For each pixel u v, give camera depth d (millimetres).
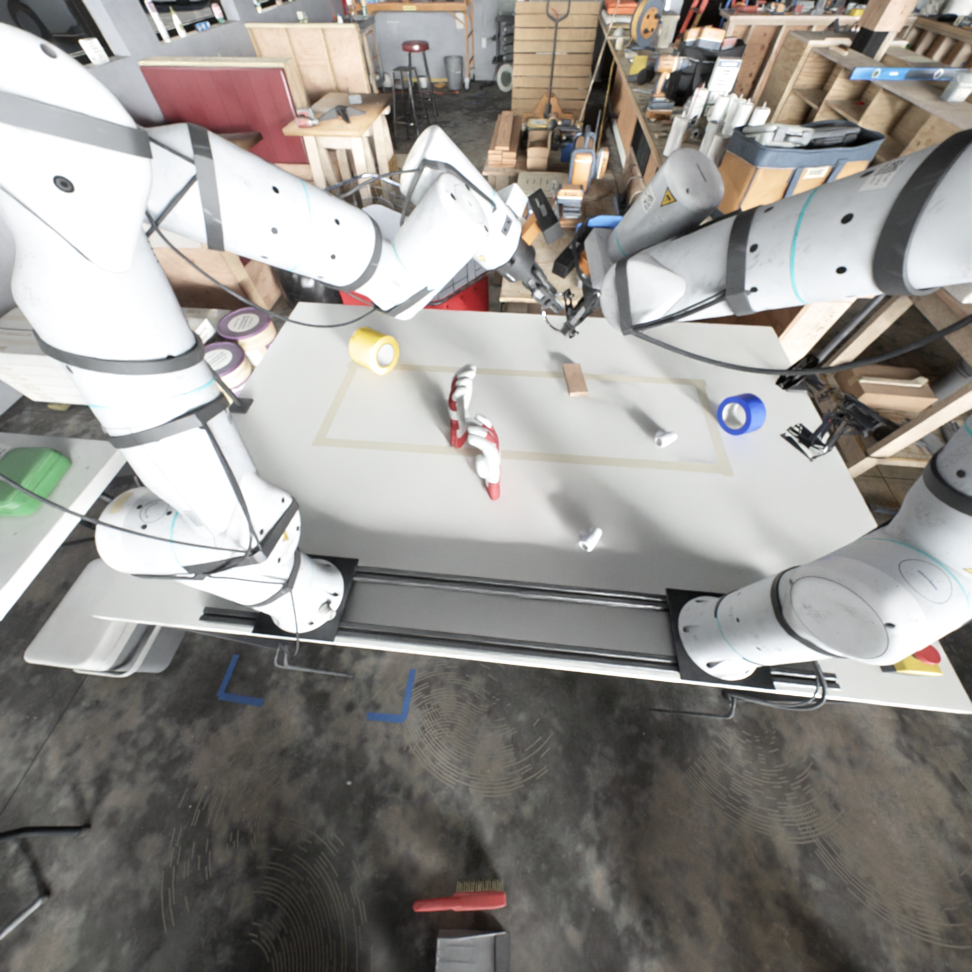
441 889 1130
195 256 2345
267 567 460
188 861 1168
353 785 1267
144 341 314
